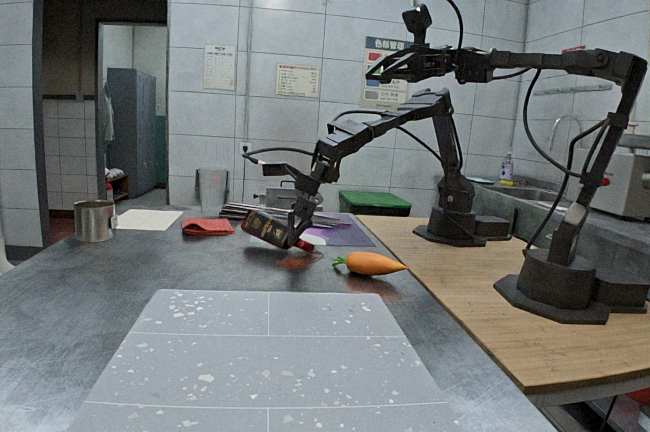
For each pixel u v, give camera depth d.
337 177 0.746
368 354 0.427
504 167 2.678
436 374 0.399
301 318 0.500
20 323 0.424
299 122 2.657
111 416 0.300
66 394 0.320
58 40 3.494
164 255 0.704
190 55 2.479
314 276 0.654
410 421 0.324
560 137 2.326
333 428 0.312
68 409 0.303
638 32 1.687
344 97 2.648
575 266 0.608
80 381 0.341
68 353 0.381
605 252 1.261
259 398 0.343
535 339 0.520
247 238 0.849
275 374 0.380
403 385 0.375
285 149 0.772
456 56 0.719
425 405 0.346
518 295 0.656
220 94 2.559
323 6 2.491
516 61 0.649
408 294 0.606
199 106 2.563
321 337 0.457
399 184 2.839
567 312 0.592
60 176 3.811
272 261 0.713
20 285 0.523
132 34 5.491
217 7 2.424
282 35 2.510
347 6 2.506
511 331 0.542
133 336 0.425
